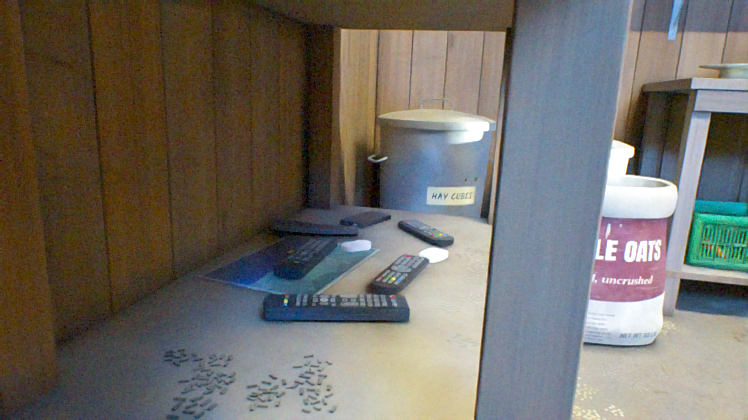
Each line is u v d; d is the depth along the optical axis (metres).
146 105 0.737
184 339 0.642
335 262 0.953
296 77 1.272
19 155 0.463
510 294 0.338
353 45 1.735
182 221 0.850
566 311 0.331
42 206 0.580
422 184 1.665
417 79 2.076
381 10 1.041
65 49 0.591
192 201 0.874
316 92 1.337
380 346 0.646
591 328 1.339
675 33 1.831
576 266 0.324
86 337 0.636
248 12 1.005
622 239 1.289
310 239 1.011
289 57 1.219
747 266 1.563
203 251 0.923
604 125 0.303
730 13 1.786
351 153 1.835
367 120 2.022
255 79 1.060
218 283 0.832
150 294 0.777
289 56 1.218
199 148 0.880
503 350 0.347
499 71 1.997
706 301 1.724
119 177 0.697
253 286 0.819
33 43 0.550
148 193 0.759
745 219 1.537
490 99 2.027
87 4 0.619
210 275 0.859
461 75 2.033
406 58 2.068
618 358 1.308
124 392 0.526
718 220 1.554
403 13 1.066
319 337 0.663
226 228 0.998
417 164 1.654
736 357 1.340
